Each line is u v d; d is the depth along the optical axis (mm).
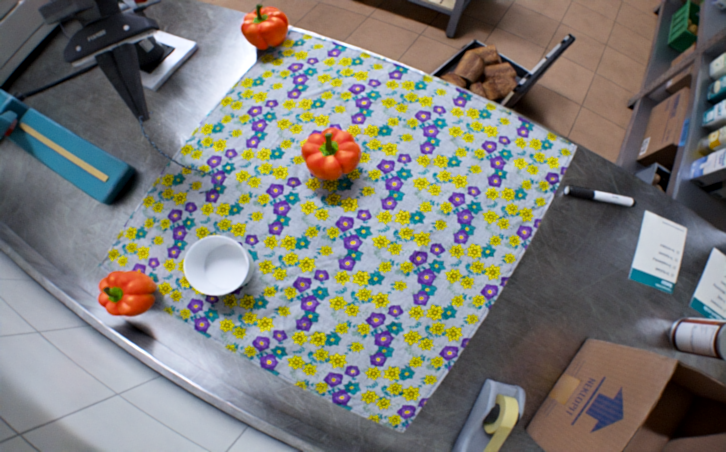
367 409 488
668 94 1489
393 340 511
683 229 546
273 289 525
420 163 567
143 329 511
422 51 1647
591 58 1660
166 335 510
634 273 530
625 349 405
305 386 495
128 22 319
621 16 1747
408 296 525
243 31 557
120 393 356
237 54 617
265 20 548
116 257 534
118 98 600
